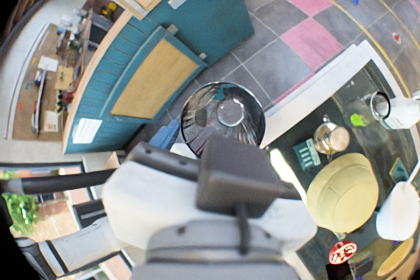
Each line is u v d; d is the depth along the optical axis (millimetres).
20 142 432
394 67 851
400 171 224
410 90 750
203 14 935
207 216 53
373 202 203
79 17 2016
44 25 827
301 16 1264
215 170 50
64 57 1432
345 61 349
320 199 308
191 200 58
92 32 1903
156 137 116
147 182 57
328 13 1150
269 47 1375
